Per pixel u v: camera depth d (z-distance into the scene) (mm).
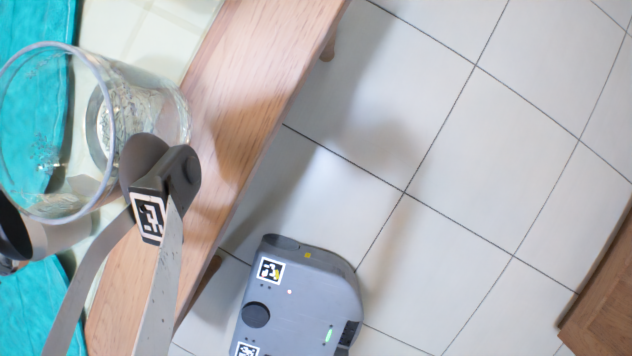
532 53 914
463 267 1008
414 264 1013
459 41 922
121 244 243
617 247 886
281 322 884
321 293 867
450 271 1011
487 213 983
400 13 920
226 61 223
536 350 1040
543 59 915
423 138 964
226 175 233
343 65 947
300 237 1016
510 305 1019
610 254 958
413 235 1001
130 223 125
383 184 985
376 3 919
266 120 227
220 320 1066
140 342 67
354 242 1011
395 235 1003
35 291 251
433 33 923
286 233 1016
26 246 151
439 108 951
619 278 830
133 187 120
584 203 964
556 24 897
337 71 950
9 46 223
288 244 963
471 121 950
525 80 926
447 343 1045
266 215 1012
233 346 904
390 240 1006
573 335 879
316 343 888
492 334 1036
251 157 230
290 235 1017
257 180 999
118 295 250
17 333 260
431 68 937
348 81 952
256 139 229
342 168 984
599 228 973
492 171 966
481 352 1047
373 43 935
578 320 893
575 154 946
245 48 221
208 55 223
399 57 937
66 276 241
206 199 235
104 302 252
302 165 988
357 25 930
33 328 257
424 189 982
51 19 219
